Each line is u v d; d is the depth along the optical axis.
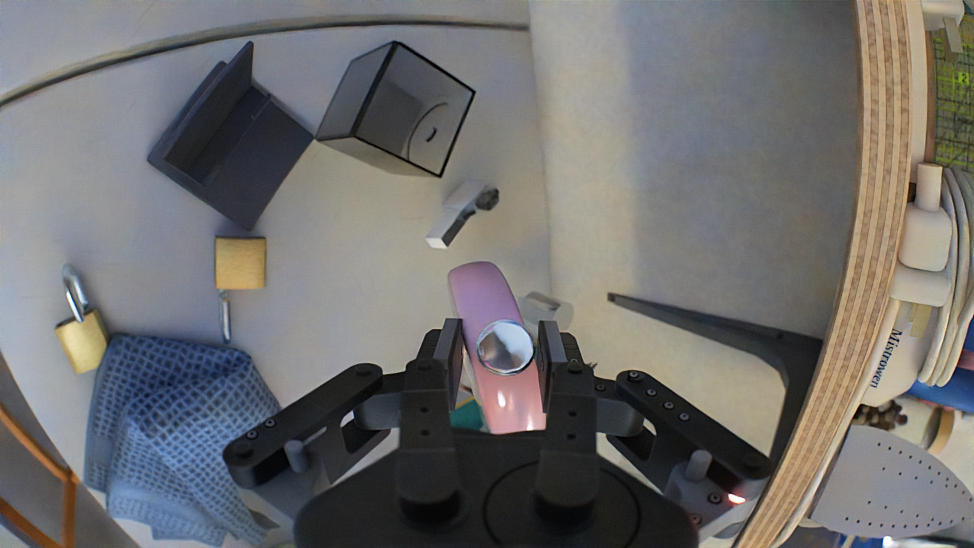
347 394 0.108
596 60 0.399
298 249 0.310
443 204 0.398
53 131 0.150
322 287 0.330
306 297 0.321
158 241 0.227
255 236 0.280
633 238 0.442
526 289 0.511
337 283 0.340
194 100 0.219
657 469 0.103
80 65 0.154
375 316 0.372
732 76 0.308
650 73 0.363
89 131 0.172
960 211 0.097
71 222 0.173
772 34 0.267
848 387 0.120
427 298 0.410
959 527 0.184
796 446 0.142
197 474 0.219
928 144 0.151
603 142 0.430
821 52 0.243
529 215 0.489
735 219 0.351
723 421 0.419
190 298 0.250
